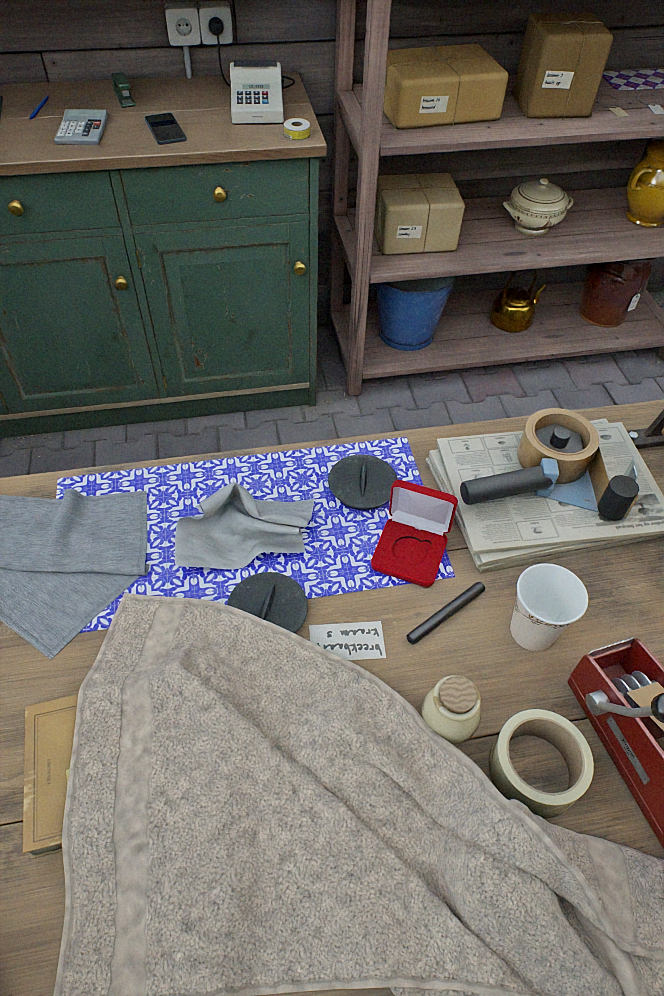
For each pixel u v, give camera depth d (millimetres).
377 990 635
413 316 2330
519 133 1868
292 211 1860
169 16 1799
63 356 2082
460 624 871
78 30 1828
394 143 1815
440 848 698
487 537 909
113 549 916
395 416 2410
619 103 2001
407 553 922
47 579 894
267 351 2207
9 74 1876
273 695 803
